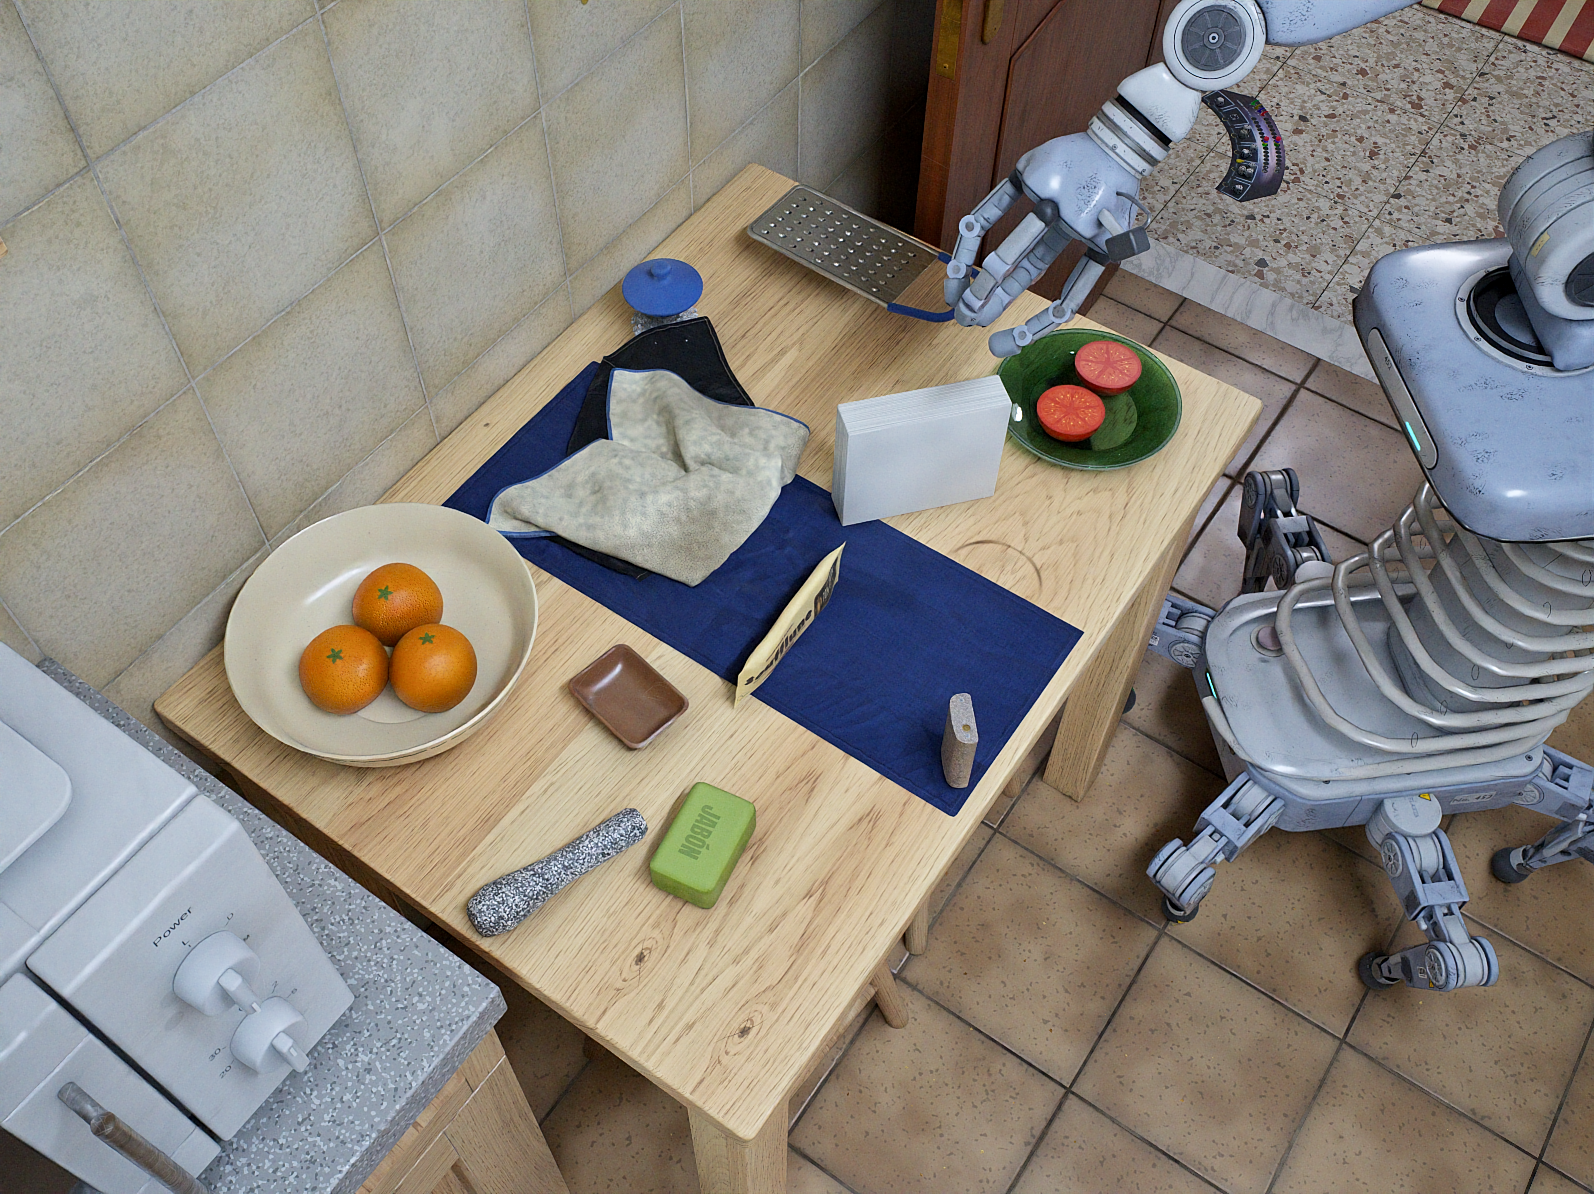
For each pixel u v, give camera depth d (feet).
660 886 3.740
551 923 3.725
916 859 3.835
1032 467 4.588
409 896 3.776
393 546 4.237
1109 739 6.407
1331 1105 5.924
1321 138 9.351
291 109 3.484
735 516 4.334
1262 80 9.681
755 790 3.943
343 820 3.880
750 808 3.770
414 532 4.215
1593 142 3.910
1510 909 6.409
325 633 3.937
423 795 3.924
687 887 3.666
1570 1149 5.838
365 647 3.914
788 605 4.046
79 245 3.175
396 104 3.764
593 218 4.753
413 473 4.548
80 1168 2.541
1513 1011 6.151
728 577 4.332
